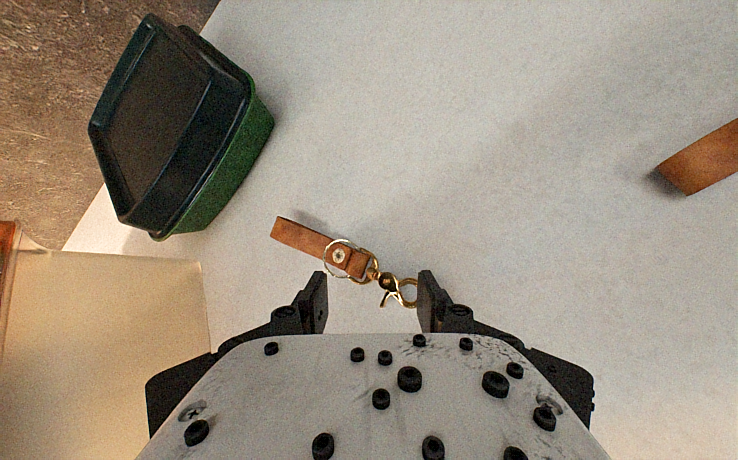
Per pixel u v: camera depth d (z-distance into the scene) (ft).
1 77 1.049
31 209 1.407
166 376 0.290
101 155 0.962
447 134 0.626
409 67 0.707
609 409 0.421
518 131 0.555
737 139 0.360
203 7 1.244
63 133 1.270
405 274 0.612
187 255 1.019
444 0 0.694
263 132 0.878
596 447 0.169
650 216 0.439
